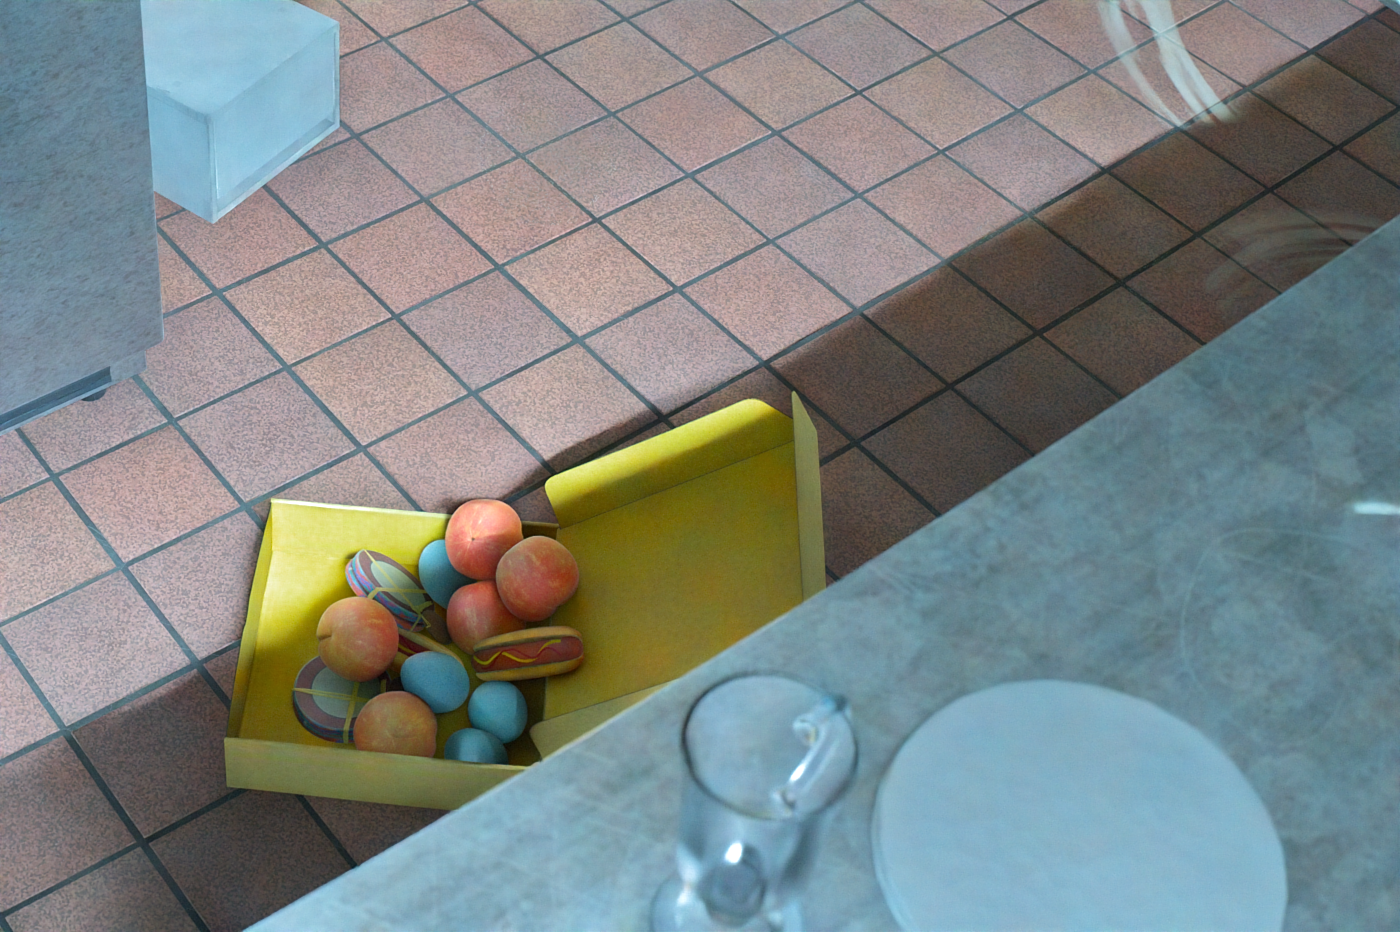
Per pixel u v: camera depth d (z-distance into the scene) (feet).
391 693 6.907
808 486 6.593
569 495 7.306
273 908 6.578
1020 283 8.617
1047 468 3.934
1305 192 8.953
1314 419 3.979
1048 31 9.965
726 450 7.052
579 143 9.482
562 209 9.140
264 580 7.567
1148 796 3.320
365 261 8.946
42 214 7.379
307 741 7.067
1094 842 3.263
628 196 9.185
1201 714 3.467
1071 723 3.447
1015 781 3.367
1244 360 4.118
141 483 8.033
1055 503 3.864
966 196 9.063
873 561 3.791
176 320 8.724
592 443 8.071
